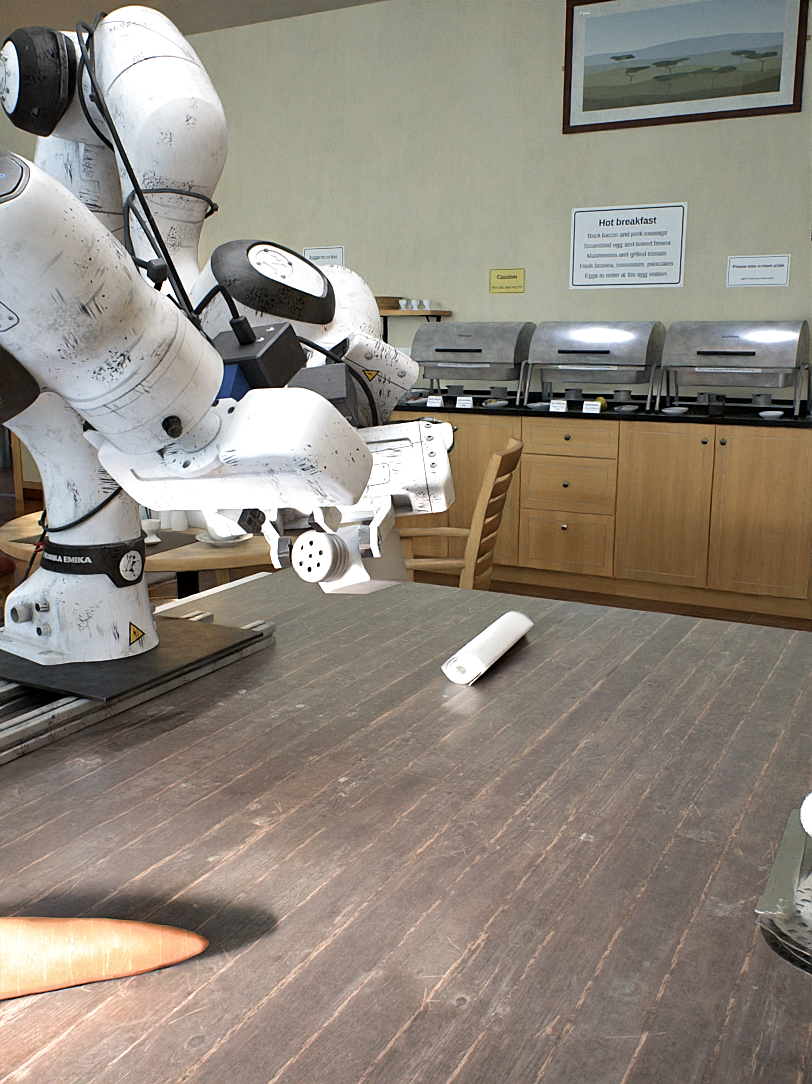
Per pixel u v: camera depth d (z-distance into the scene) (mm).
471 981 694
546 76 5517
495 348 5315
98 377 588
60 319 553
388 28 5906
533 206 5674
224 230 6695
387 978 697
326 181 6271
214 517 822
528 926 759
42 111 1045
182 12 6106
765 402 4873
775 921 731
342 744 1096
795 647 1443
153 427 617
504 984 691
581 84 5426
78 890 807
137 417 609
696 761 1055
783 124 5003
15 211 522
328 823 919
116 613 1264
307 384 780
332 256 6335
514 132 5654
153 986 688
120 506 1252
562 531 5148
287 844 880
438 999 676
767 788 992
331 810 944
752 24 4984
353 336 827
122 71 961
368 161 6112
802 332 4710
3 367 572
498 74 5642
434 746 1091
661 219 5353
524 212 5705
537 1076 606
